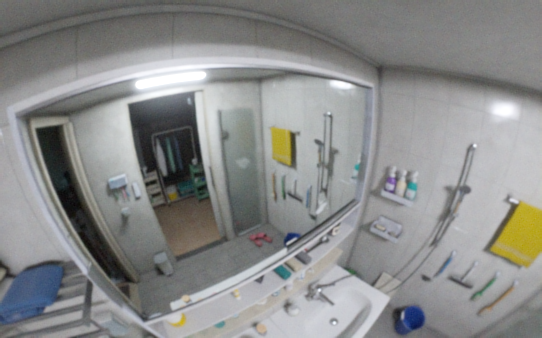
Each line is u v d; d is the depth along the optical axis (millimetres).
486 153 514
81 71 192
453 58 391
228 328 614
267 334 694
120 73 172
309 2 320
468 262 635
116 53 234
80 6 104
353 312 853
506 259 374
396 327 981
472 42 214
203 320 467
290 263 707
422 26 281
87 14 134
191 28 321
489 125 462
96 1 120
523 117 261
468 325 503
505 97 328
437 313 801
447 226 732
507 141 378
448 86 620
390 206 1210
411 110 895
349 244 1506
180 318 425
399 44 488
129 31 230
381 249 1338
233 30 389
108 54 222
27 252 138
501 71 244
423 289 964
